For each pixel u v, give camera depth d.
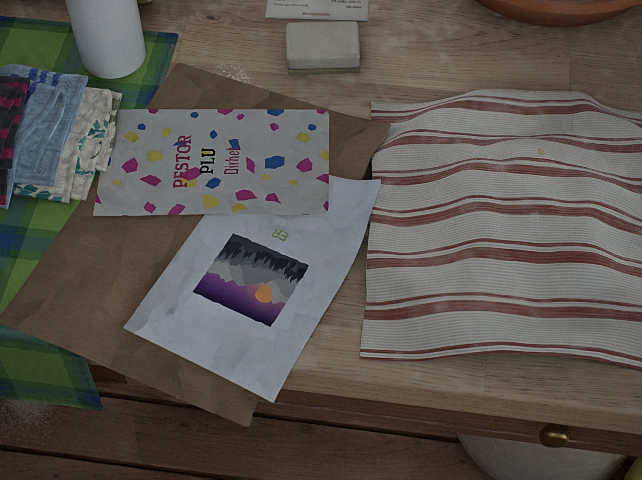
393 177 1.158
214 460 1.688
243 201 1.165
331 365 1.055
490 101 1.216
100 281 1.111
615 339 1.040
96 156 1.188
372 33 1.317
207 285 1.104
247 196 1.169
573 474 1.572
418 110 1.236
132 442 1.707
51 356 1.094
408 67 1.284
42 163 1.170
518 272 1.075
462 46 1.303
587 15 1.274
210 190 1.176
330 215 1.152
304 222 1.149
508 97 1.220
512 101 1.217
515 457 1.566
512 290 1.072
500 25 1.323
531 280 1.074
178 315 1.083
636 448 1.185
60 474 1.677
